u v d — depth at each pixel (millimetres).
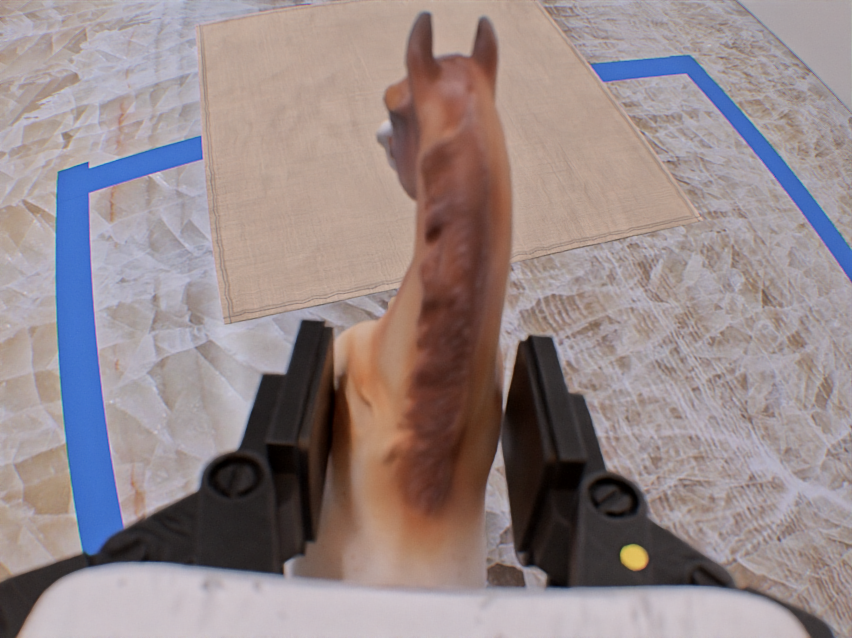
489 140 103
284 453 100
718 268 484
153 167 491
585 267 471
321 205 480
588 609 65
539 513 112
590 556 88
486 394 122
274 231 463
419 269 106
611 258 478
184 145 506
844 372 442
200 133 516
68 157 493
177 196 476
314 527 115
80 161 491
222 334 415
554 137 545
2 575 310
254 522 88
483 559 139
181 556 86
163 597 60
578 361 427
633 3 705
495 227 105
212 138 511
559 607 65
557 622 63
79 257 438
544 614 64
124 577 62
